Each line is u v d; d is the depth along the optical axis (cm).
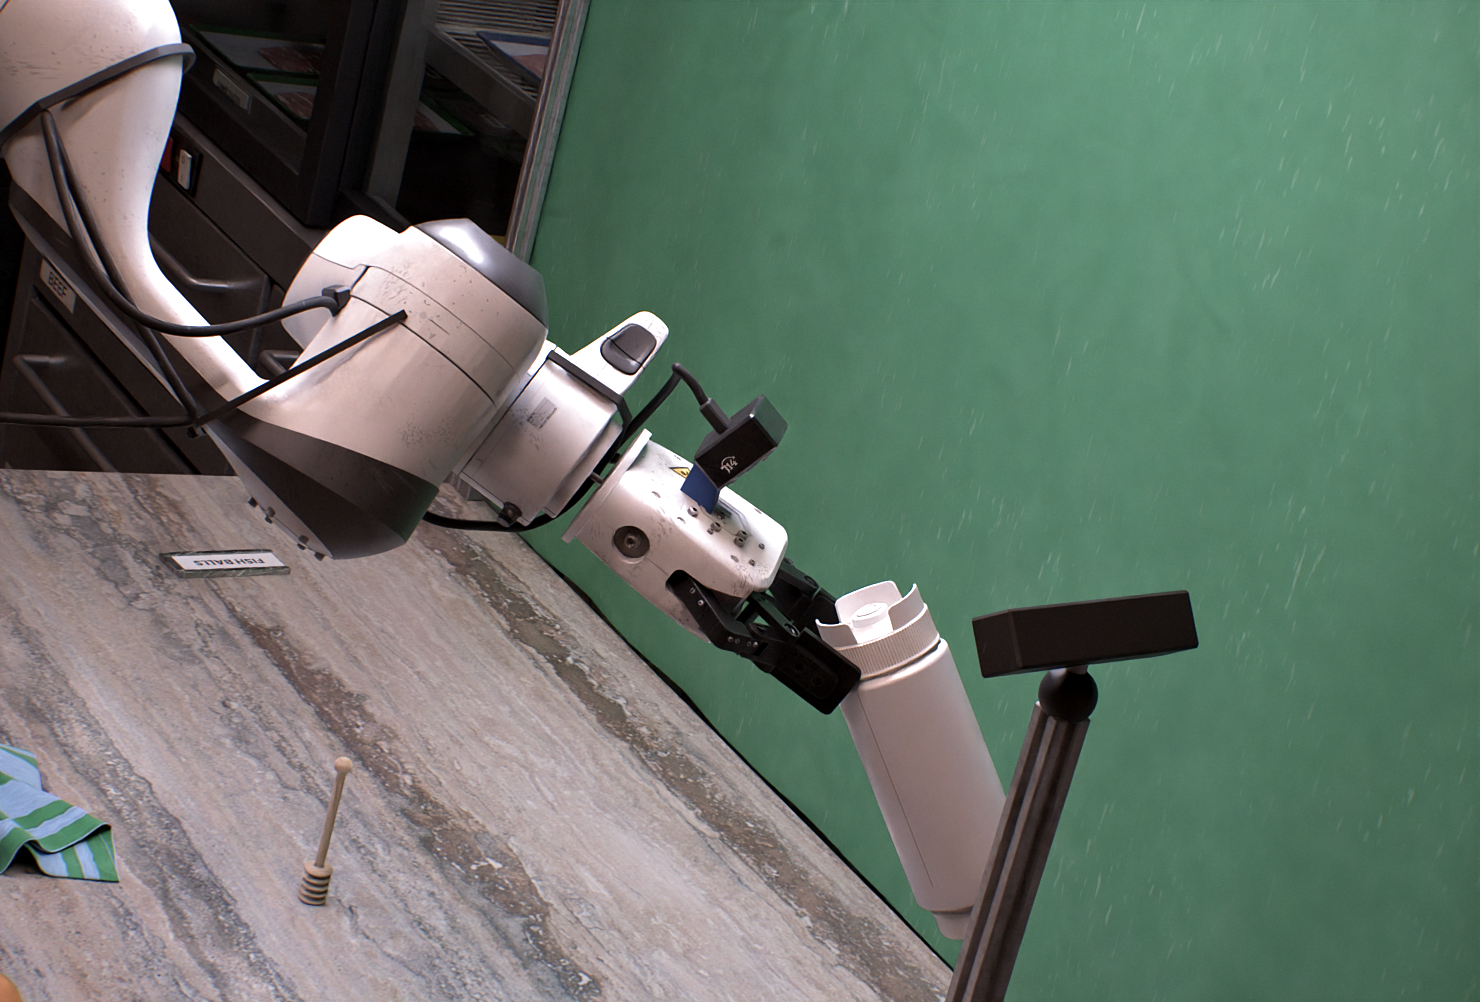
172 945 219.8
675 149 281.4
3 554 270.7
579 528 175.8
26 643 256.5
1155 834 225.4
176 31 166.0
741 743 269.9
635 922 238.5
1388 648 206.3
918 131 250.8
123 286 161.5
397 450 163.8
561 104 296.2
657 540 173.7
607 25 291.8
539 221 301.2
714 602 173.5
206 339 164.0
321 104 373.9
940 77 248.5
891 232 253.4
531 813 250.6
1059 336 235.7
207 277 396.7
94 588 268.9
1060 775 154.4
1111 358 230.6
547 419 173.8
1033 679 237.0
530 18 393.6
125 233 163.3
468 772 254.4
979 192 243.9
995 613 148.4
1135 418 228.1
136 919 221.8
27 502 281.7
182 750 246.1
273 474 163.2
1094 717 230.9
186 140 401.6
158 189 409.6
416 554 292.1
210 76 418.7
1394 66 207.4
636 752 265.2
